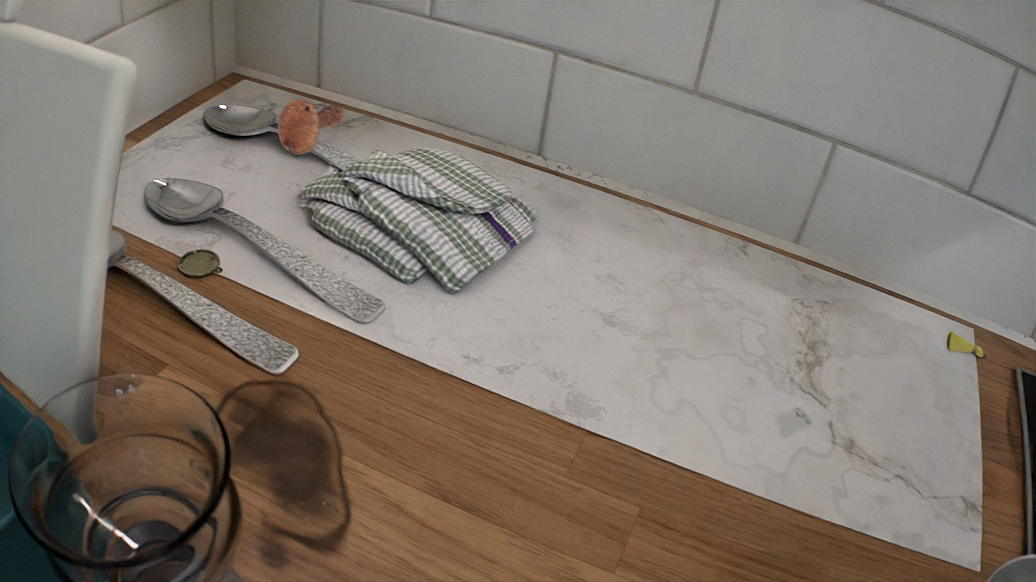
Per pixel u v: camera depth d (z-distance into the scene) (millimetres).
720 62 488
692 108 514
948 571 334
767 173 517
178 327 406
